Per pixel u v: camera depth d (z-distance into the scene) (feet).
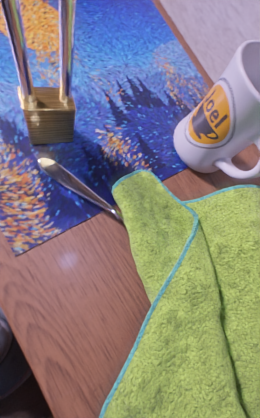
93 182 0.736
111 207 0.686
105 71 0.910
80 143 0.764
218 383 0.569
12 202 0.627
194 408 0.550
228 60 1.120
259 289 0.623
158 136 0.903
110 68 0.925
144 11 1.134
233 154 0.797
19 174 0.658
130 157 0.821
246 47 0.613
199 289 0.621
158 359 0.565
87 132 0.788
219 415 0.546
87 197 0.682
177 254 0.689
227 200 0.695
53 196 0.674
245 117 0.614
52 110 0.575
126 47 1.001
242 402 0.631
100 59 0.920
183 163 0.907
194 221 0.689
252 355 0.631
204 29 1.151
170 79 1.044
